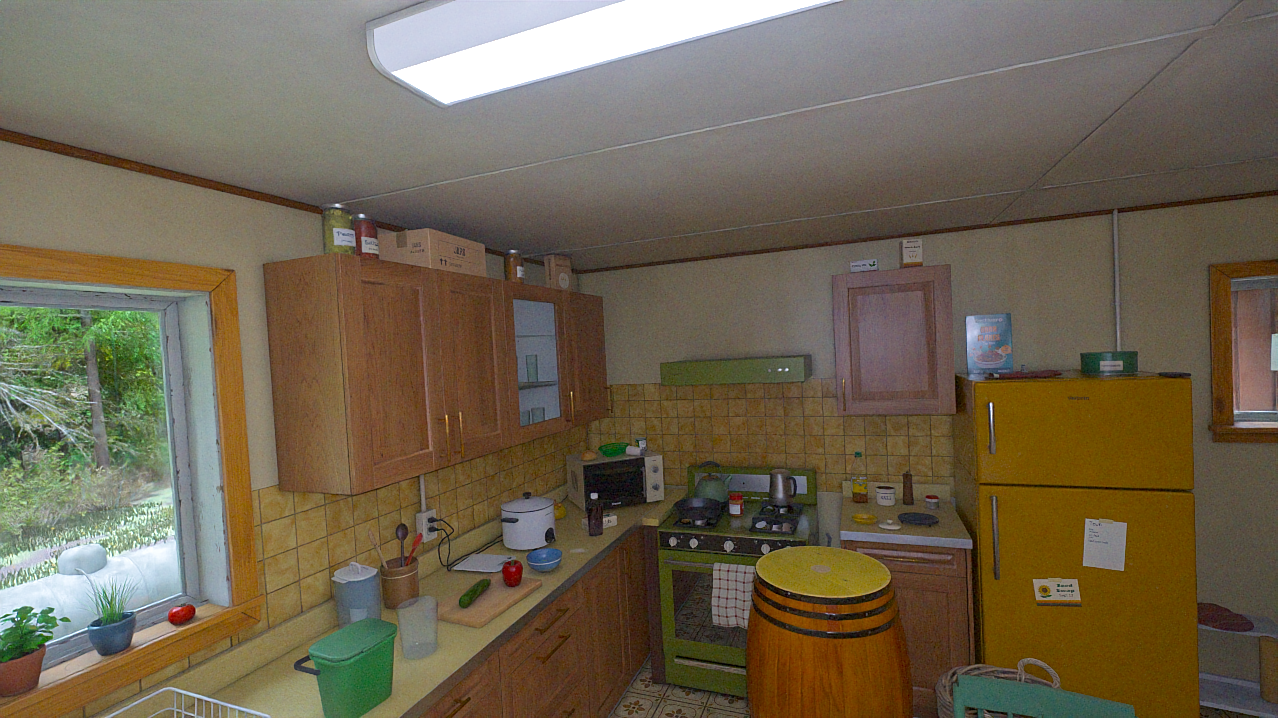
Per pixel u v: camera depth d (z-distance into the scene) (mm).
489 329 2275
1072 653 2220
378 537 2116
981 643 2397
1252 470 2515
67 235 1313
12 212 1229
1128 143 1701
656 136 1445
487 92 1014
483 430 2214
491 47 870
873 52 1079
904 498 2942
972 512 2472
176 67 1002
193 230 1564
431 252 2016
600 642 2541
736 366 2874
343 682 1371
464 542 2535
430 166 1579
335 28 912
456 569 2331
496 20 818
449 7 840
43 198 1276
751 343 3319
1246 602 2543
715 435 3428
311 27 906
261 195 1731
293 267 1691
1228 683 2364
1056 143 1666
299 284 1685
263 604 1705
